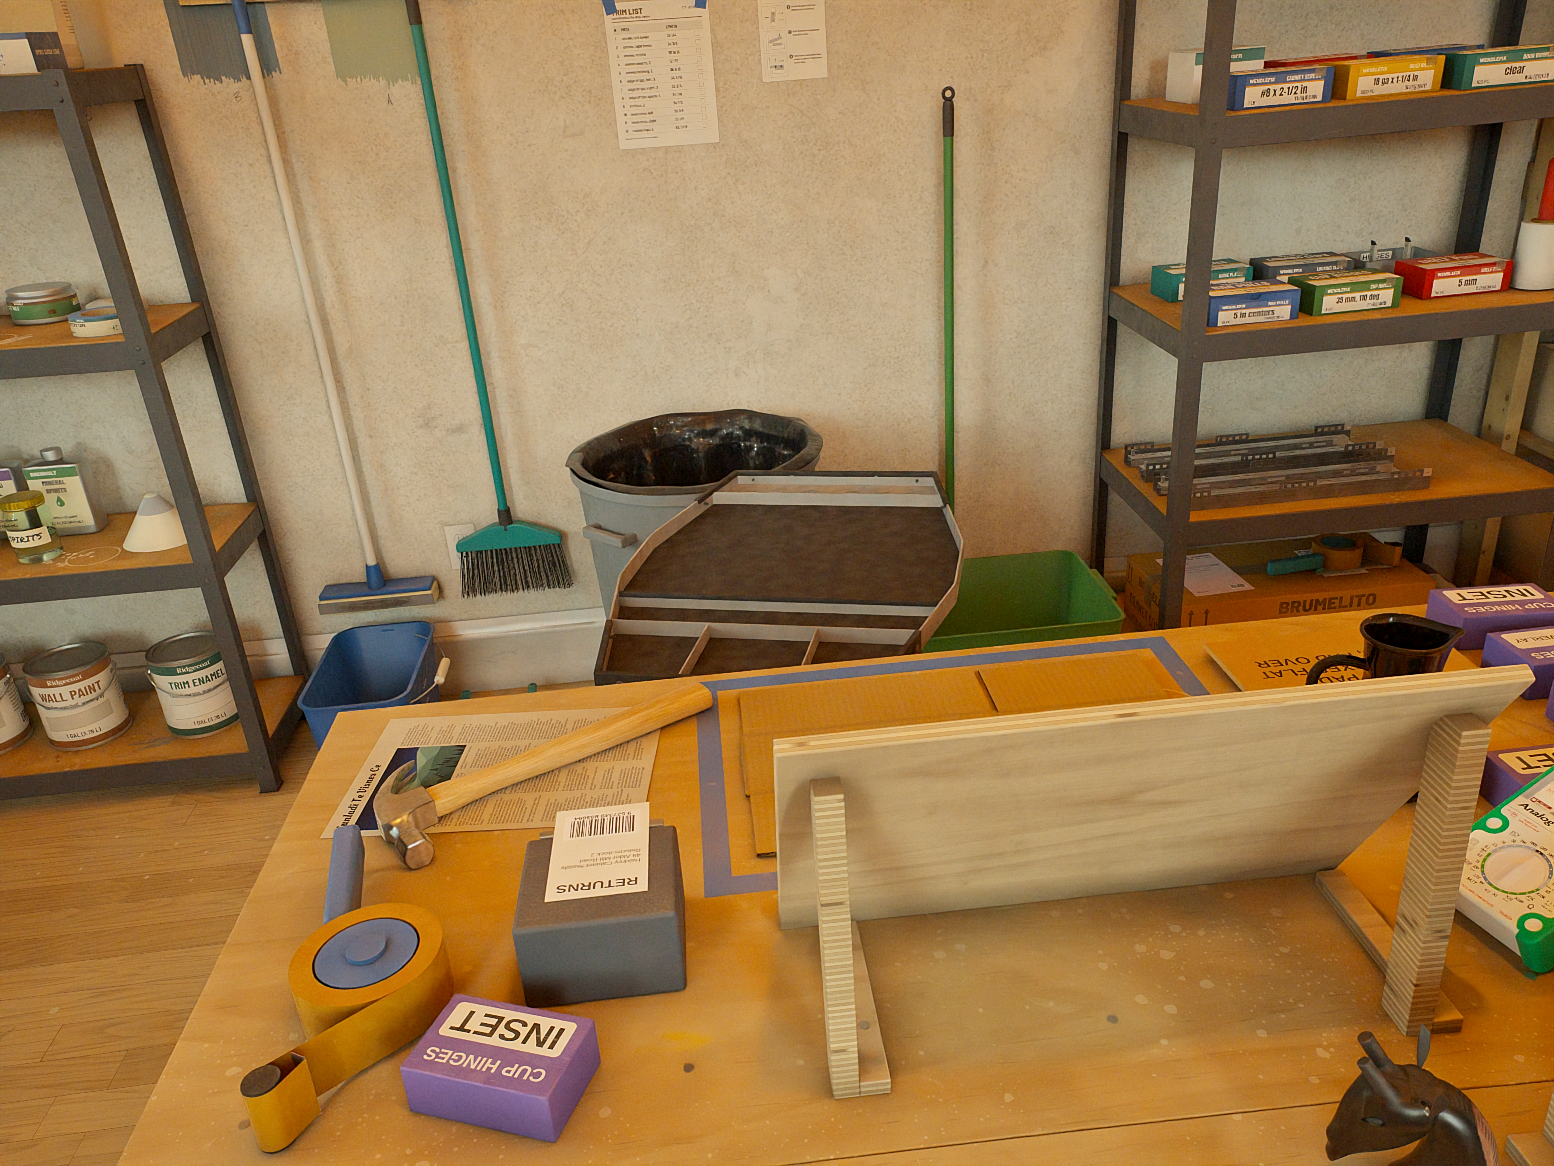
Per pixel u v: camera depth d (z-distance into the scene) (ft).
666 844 3.147
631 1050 2.850
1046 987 2.946
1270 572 9.219
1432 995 2.705
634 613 6.004
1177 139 7.745
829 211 8.974
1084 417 9.821
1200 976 2.949
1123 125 8.644
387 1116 2.729
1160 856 3.015
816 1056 2.797
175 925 7.811
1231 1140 2.533
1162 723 2.365
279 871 3.565
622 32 8.361
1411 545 10.495
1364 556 9.448
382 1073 2.842
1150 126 8.160
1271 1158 2.490
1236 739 2.467
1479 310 7.956
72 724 9.075
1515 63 7.423
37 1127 6.429
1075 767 2.499
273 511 9.554
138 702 9.783
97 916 7.952
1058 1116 2.609
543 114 8.534
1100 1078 2.692
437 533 9.747
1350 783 2.735
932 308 9.341
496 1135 2.660
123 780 8.990
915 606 5.763
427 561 9.839
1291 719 2.413
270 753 9.060
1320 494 8.602
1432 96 7.383
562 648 10.220
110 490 9.375
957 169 8.932
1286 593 9.043
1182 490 8.293
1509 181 9.341
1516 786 3.368
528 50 8.361
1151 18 8.630
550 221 8.832
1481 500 8.534
